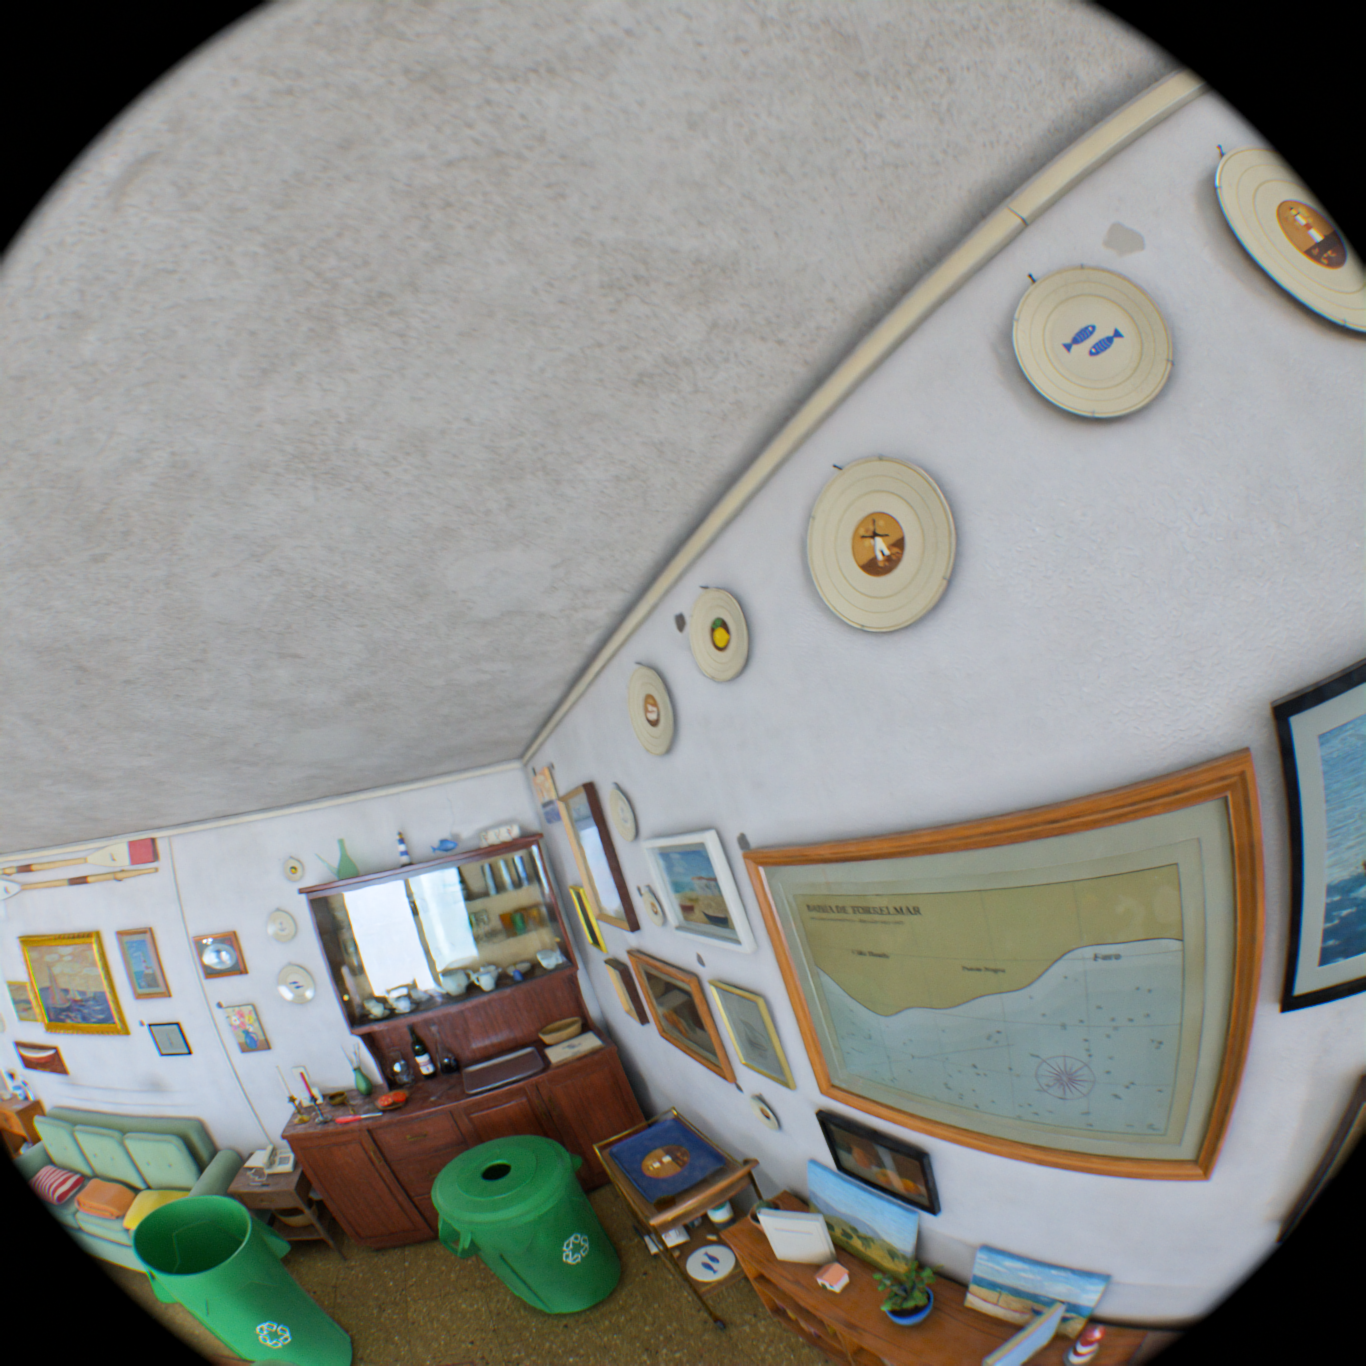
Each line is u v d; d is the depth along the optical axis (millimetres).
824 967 711
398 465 466
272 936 1649
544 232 263
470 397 418
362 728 1287
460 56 80
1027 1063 384
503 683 1344
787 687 724
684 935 1133
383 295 261
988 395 365
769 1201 804
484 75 104
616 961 1754
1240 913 187
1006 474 377
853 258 343
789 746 741
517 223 246
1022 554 385
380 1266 806
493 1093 1568
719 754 915
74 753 557
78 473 179
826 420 556
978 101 123
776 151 216
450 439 464
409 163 155
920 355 414
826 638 640
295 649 735
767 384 529
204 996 1310
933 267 351
